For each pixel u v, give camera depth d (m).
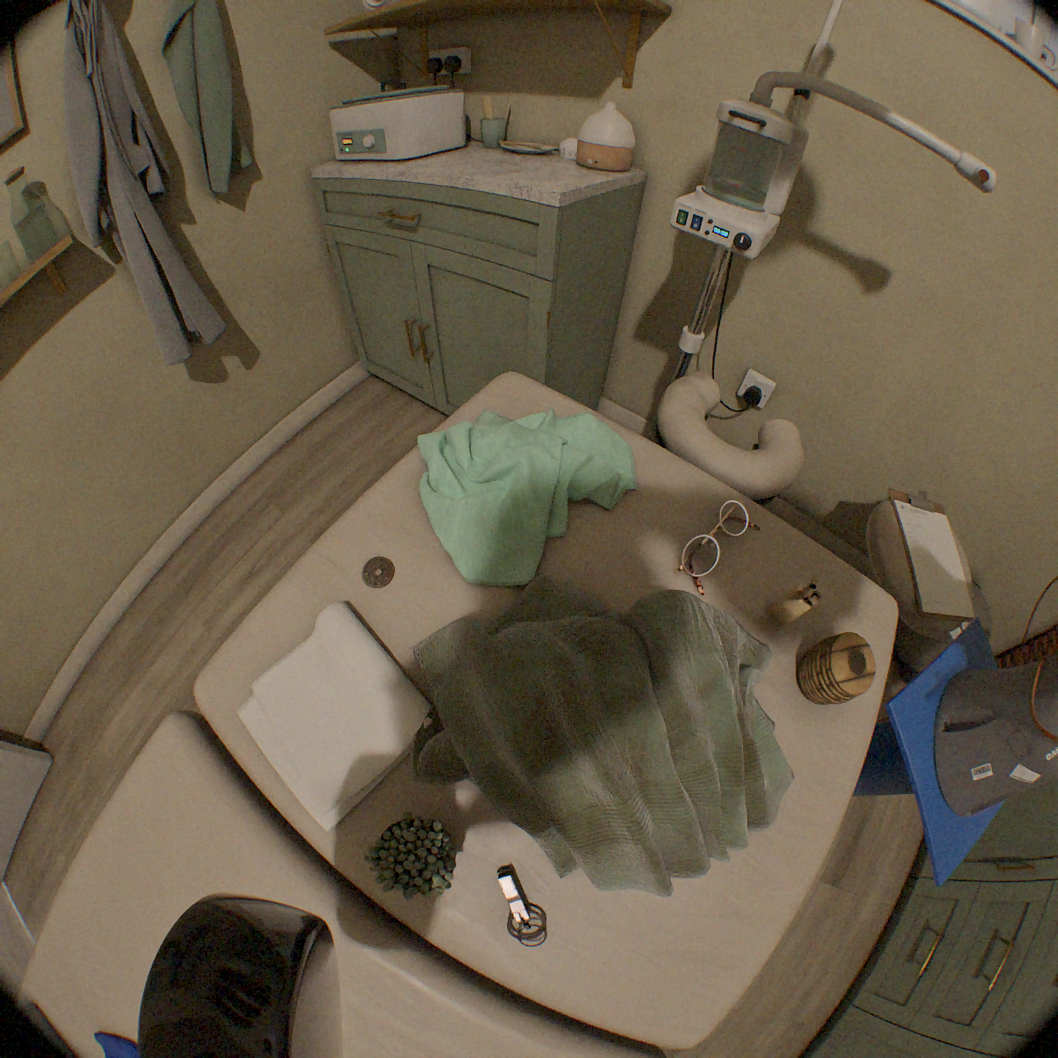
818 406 0.960
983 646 0.435
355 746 0.330
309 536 1.195
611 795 0.248
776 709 0.373
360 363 1.507
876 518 0.740
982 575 0.849
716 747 0.284
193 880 0.227
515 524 0.459
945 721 0.369
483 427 0.539
